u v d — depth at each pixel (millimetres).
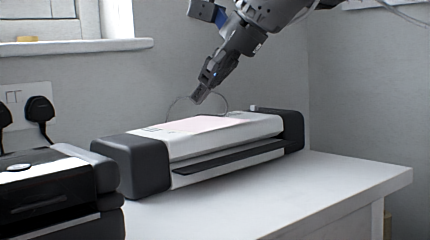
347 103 1331
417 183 1206
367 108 1285
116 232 473
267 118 789
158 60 1054
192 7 782
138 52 1018
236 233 511
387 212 1171
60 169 439
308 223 554
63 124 919
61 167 446
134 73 1016
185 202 621
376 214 723
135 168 613
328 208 579
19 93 844
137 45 983
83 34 1086
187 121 784
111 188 467
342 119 1352
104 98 973
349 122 1336
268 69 1302
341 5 1299
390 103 1231
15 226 431
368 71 1266
